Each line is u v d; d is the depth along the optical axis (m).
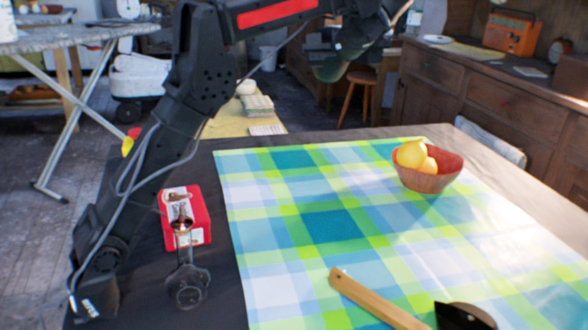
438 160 0.971
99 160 2.642
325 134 1.172
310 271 0.663
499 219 0.827
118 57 3.095
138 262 0.662
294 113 3.595
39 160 2.596
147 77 3.064
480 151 1.124
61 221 2.046
